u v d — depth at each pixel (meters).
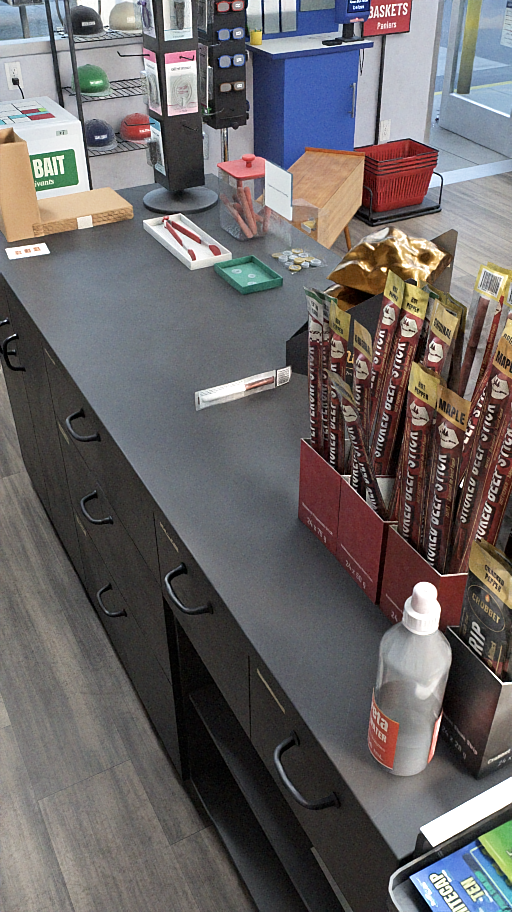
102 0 8.301
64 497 2.200
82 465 1.830
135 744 2.030
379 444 1.146
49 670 2.215
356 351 0.974
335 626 1.083
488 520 0.974
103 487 1.690
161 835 1.843
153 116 2.227
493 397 0.937
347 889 1.041
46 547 2.602
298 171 3.826
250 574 1.162
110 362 1.640
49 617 2.367
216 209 2.319
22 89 3.848
